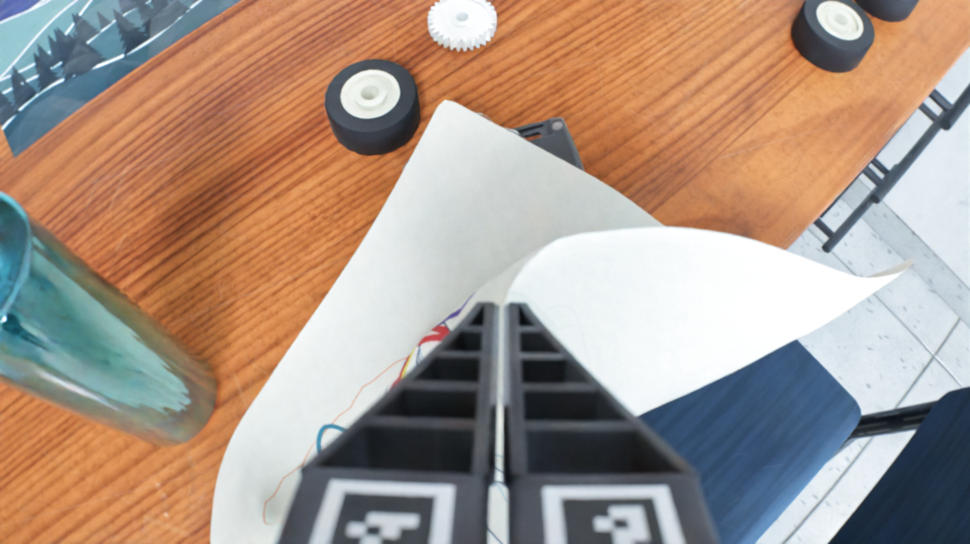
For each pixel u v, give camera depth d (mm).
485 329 139
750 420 543
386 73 290
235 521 222
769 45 324
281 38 324
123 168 295
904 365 1024
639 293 196
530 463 105
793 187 292
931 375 1016
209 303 269
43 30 331
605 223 257
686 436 539
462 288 264
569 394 115
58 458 242
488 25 313
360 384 256
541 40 323
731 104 309
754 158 298
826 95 313
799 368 561
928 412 466
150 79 315
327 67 316
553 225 258
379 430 104
